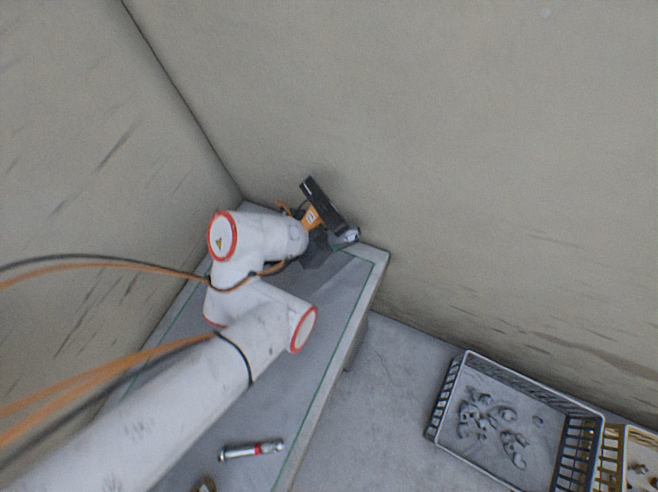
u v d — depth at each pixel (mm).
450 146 413
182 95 584
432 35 308
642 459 1008
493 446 1067
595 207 395
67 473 232
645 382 756
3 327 460
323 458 1109
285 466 586
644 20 235
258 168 695
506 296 695
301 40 376
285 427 614
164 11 431
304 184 585
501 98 331
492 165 409
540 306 666
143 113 540
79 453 245
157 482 597
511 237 516
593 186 371
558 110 316
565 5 247
